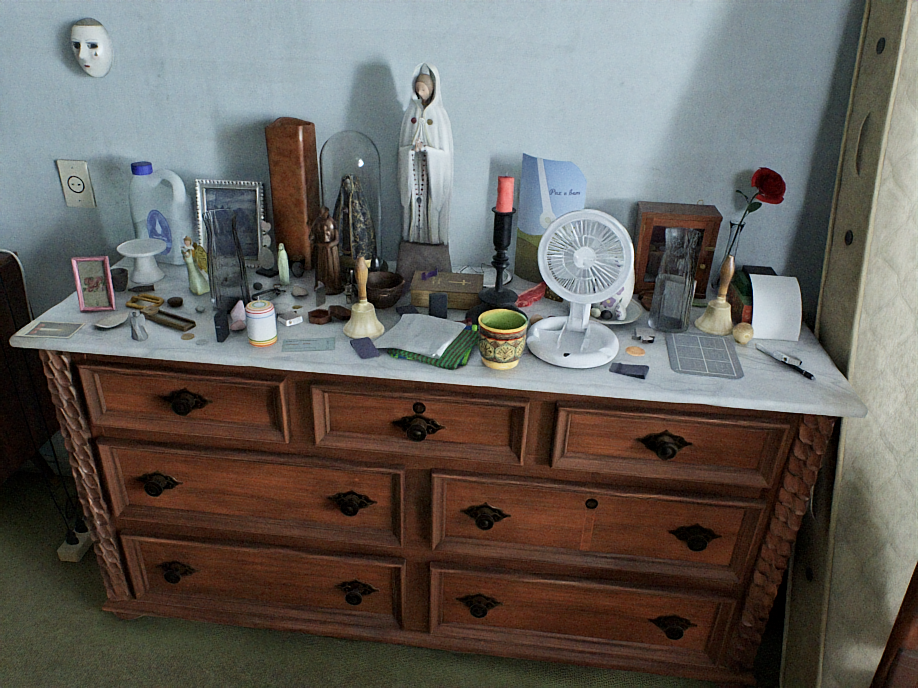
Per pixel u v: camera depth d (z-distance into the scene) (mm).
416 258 1613
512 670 1672
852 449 1364
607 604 1564
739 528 1425
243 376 1373
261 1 1536
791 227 1636
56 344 1349
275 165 1585
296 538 1578
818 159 1560
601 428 1352
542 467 1412
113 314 1439
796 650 1509
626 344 1409
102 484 1560
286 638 1731
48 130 1726
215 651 1693
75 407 1455
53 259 1893
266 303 1342
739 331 1411
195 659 1672
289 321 1435
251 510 1551
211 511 1566
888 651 1147
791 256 1667
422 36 1533
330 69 1586
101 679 1619
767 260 1678
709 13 1451
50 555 1946
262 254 1652
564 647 1616
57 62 1646
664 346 1407
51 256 1889
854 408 1229
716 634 1558
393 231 1749
